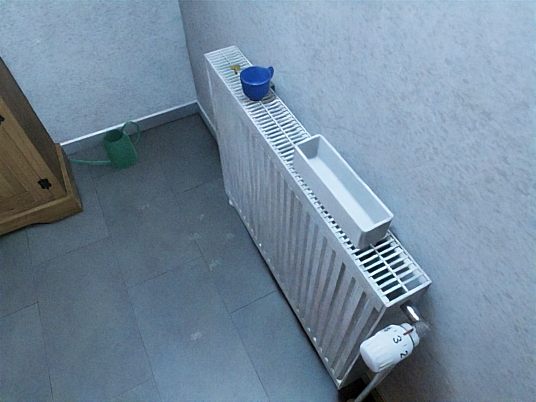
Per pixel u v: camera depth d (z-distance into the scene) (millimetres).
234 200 1436
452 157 546
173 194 1706
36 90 1583
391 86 606
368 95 668
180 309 1390
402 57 561
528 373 569
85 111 1747
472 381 707
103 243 1559
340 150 829
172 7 1598
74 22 1470
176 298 1416
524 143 439
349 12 631
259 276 1464
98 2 1459
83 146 1860
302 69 848
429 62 519
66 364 1281
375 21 584
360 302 721
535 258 483
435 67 513
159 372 1263
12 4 1341
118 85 1732
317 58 774
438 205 610
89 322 1365
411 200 669
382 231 667
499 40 420
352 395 1216
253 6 954
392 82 600
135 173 1783
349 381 1069
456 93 498
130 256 1523
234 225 1605
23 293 1434
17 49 1446
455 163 545
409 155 629
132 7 1527
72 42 1517
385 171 707
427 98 547
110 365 1278
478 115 480
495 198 504
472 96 478
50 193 1534
